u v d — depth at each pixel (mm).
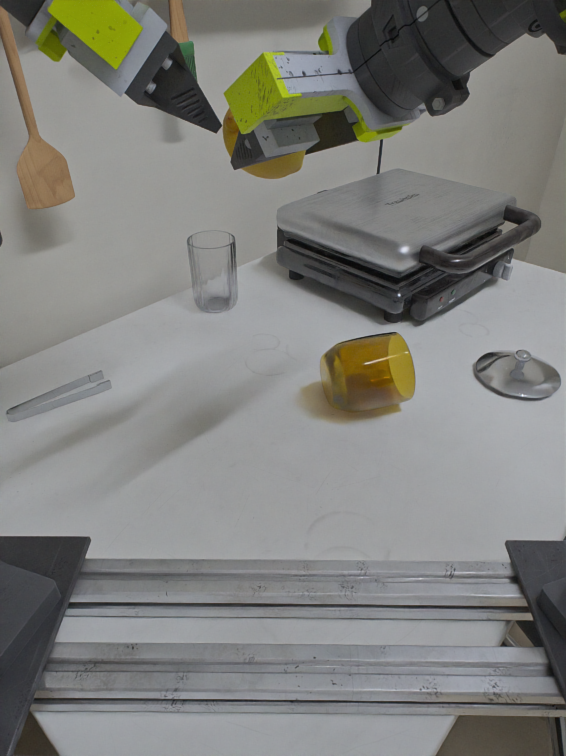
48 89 602
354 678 333
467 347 694
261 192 911
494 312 769
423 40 261
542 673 340
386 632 388
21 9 275
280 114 267
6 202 616
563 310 773
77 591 380
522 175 1766
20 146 604
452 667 343
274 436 557
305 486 501
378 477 510
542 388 605
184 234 825
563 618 344
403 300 706
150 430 565
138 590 381
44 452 538
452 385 628
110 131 674
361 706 337
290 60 255
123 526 464
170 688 328
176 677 333
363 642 382
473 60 266
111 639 384
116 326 738
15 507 481
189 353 683
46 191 602
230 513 476
